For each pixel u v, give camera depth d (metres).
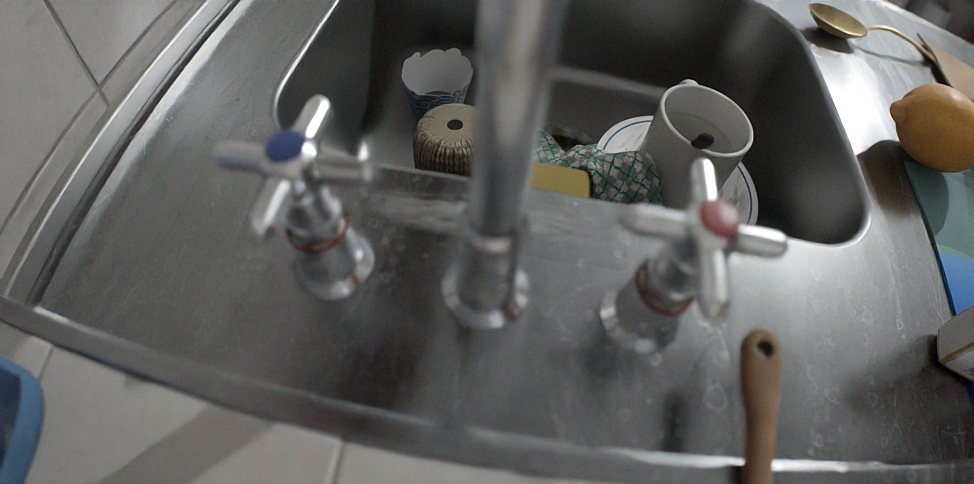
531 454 0.170
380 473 0.164
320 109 0.192
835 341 0.242
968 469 0.162
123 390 0.169
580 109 0.537
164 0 0.310
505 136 0.138
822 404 0.223
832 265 0.270
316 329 0.233
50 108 0.230
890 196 0.306
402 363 0.227
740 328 0.245
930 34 0.481
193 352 0.221
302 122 0.186
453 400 0.219
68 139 0.251
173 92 0.317
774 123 0.448
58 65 0.228
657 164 0.370
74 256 0.243
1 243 0.208
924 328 0.248
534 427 0.215
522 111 0.129
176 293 0.237
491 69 0.121
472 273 0.208
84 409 0.162
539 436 0.213
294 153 0.170
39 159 0.229
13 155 0.208
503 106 0.128
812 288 0.260
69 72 0.238
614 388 0.226
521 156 0.148
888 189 0.310
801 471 0.167
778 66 0.448
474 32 0.539
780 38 0.437
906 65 0.418
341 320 0.236
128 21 0.279
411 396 0.219
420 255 0.258
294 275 0.245
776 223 0.421
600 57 0.538
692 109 0.388
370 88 0.492
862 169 0.318
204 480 0.155
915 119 0.296
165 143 0.291
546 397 0.222
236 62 0.335
